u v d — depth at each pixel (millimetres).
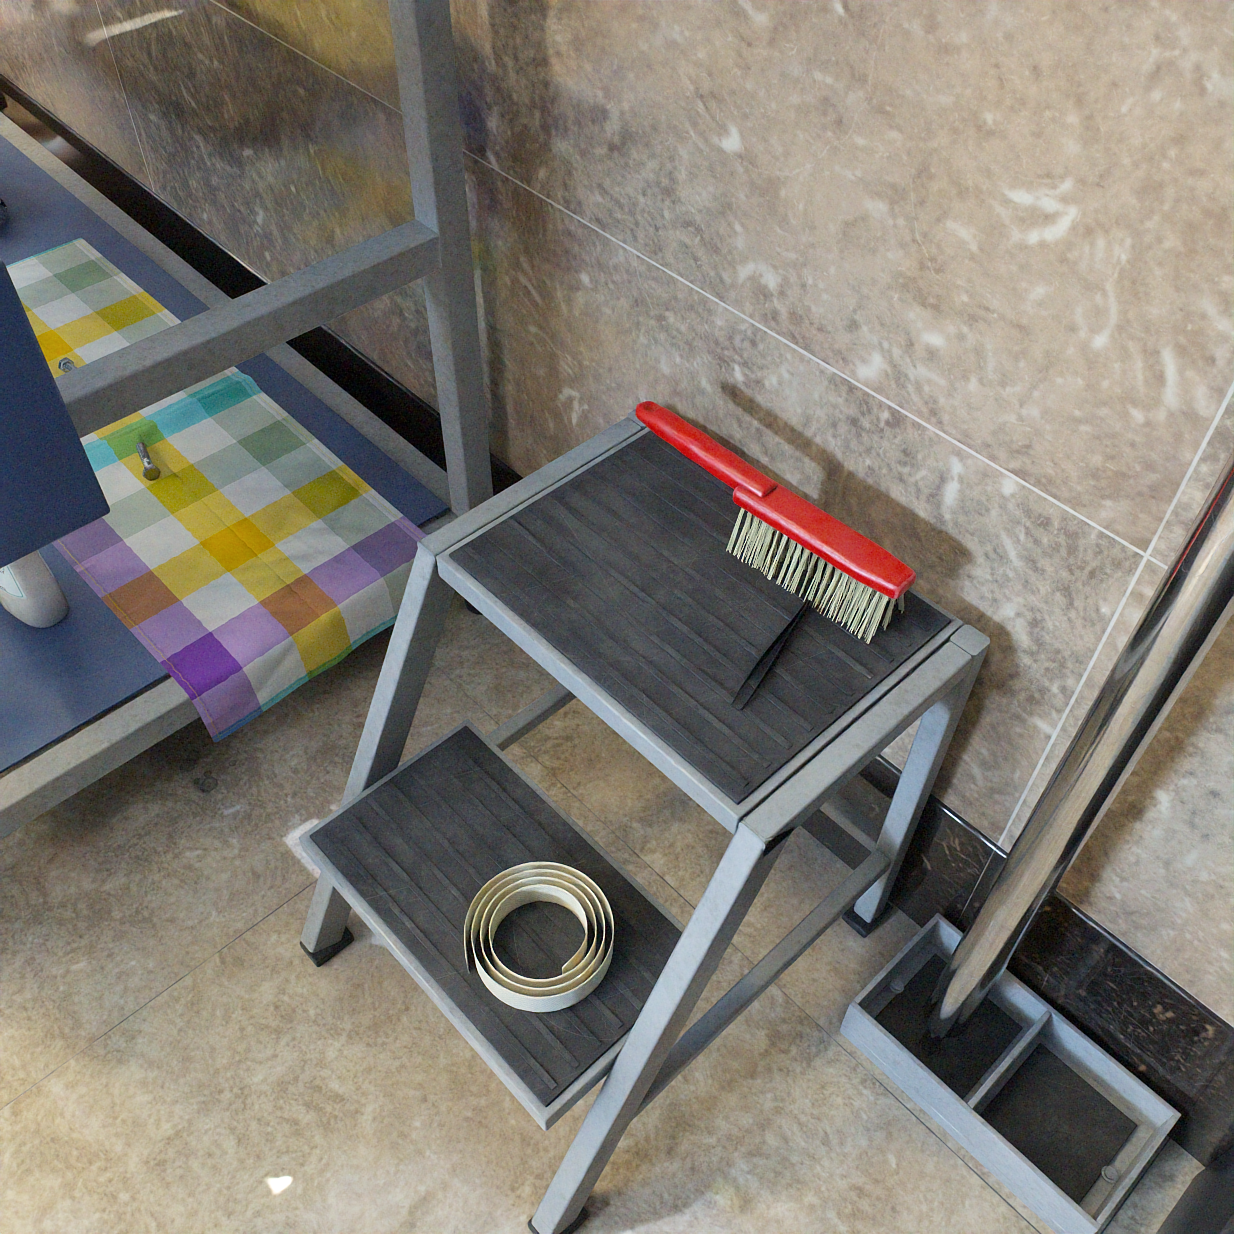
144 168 1841
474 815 1097
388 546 1414
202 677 1282
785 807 833
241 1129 1140
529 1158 1127
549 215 1122
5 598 1300
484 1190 1107
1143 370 743
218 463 1506
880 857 1177
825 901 1144
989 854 1124
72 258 1806
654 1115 1154
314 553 1404
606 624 938
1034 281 768
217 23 1415
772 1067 1187
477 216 1214
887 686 905
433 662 1522
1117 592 851
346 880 1055
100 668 1286
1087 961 1097
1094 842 1011
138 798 1382
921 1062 1123
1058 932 1107
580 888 1029
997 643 971
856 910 1282
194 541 1414
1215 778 873
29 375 862
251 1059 1184
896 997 1210
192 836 1350
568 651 919
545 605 950
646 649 922
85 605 1346
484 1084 1172
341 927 1240
